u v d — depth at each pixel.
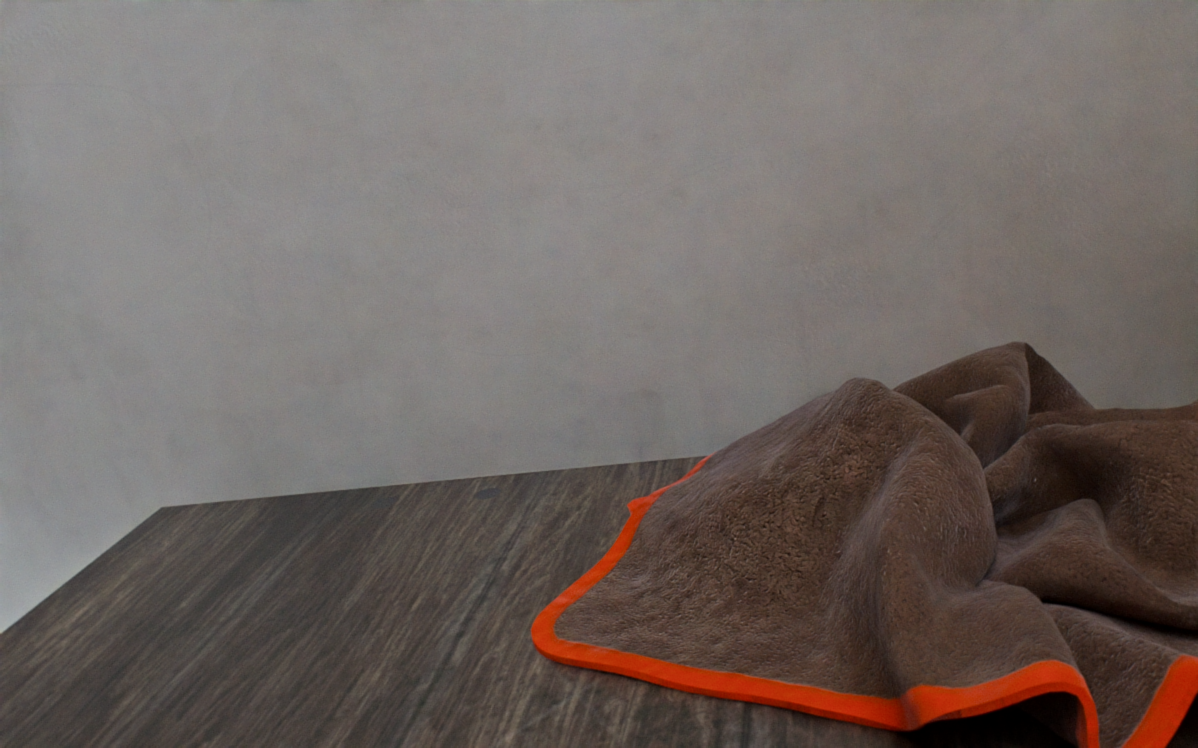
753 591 0.306
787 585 0.303
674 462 0.432
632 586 0.337
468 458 0.487
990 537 0.282
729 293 0.446
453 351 0.473
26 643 0.374
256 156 0.461
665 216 0.441
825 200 0.429
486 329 0.467
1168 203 0.409
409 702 0.300
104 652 0.358
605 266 0.451
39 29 0.459
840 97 0.417
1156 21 0.392
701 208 0.437
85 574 0.422
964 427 0.324
